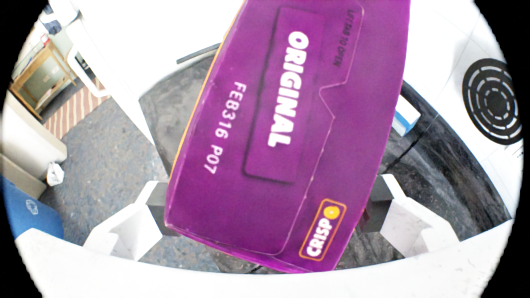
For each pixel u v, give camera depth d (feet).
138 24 1.671
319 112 0.227
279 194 0.232
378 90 0.227
